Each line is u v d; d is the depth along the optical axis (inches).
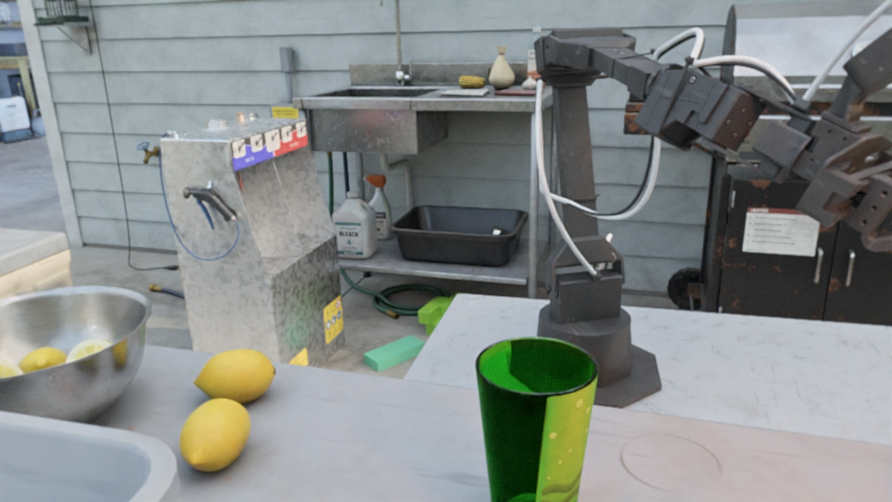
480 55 108.57
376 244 109.23
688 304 106.87
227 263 79.29
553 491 19.07
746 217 81.30
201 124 128.26
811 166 20.47
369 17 112.03
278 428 26.98
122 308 30.43
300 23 115.91
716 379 35.57
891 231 19.08
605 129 106.46
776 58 75.93
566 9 102.57
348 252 105.89
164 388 30.22
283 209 85.01
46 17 122.37
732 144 22.44
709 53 98.63
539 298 113.50
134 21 125.56
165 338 102.46
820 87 72.56
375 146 97.64
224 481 23.91
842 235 78.77
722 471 23.73
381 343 98.99
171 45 124.97
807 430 31.02
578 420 18.42
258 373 28.10
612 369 34.42
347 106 94.99
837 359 37.29
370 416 27.64
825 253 79.94
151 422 27.63
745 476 23.45
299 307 85.44
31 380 23.49
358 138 98.04
